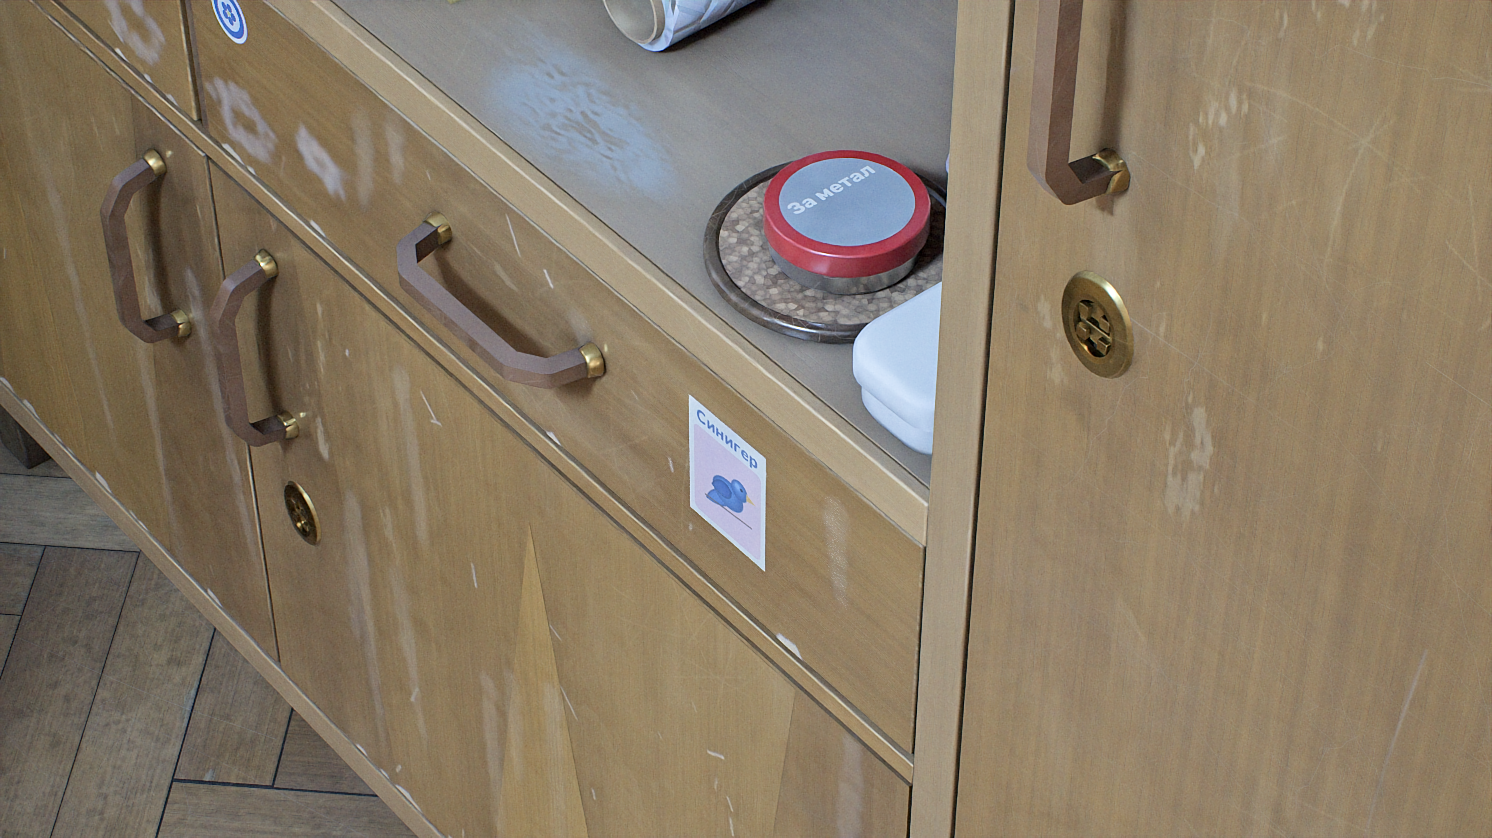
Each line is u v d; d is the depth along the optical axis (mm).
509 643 1382
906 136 1189
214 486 1585
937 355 1060
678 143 1185
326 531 1493
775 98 1204
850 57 1222
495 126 1192
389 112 1240
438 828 1554
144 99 1433
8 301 1705
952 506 1041
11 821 1772
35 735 1816
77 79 1482
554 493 1278
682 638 1245
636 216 1156
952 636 1079
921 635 1096
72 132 1518
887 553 1090
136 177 1440
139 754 1806
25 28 1505
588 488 1250
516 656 1382
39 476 1964
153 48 1395
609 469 1229
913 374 1054
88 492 1743
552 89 1207
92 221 1551
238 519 1579
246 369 1480
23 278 1669
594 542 1269
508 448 1293
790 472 1118
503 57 1222
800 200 1121
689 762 1292
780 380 1095
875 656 1130
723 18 1239
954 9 1244
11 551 1917
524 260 1206
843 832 1212
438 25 1236
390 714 1535
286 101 1311
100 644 1865
